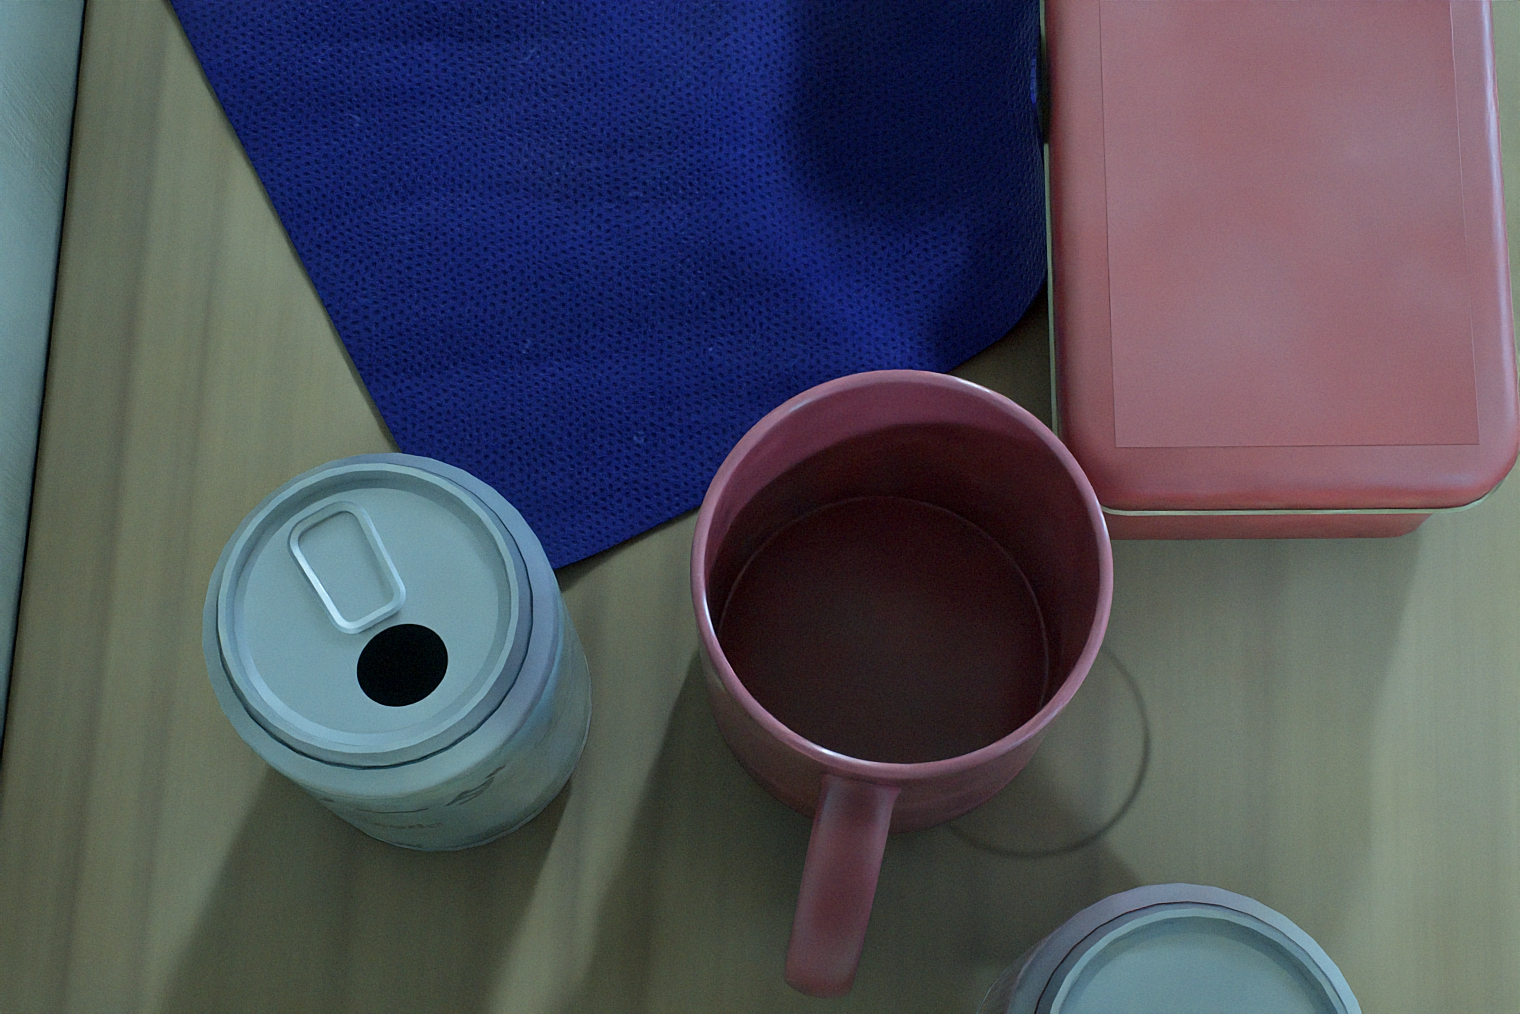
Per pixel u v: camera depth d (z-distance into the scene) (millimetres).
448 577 482
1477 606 601
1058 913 585
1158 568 603
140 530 606
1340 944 583
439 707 476
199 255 622
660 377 613
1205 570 603
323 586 482
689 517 606
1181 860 588
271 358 616
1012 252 613
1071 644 545
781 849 588
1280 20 564
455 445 609
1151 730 594
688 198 622
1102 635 501
